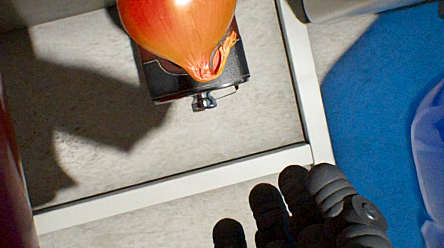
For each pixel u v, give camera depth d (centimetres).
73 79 44.8
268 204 15.4
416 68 47.1
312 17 39.0
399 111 47.8
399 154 48.6
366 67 46.7
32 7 35.2
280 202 15.6
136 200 45.4
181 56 24.9
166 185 45.4
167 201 47.7
